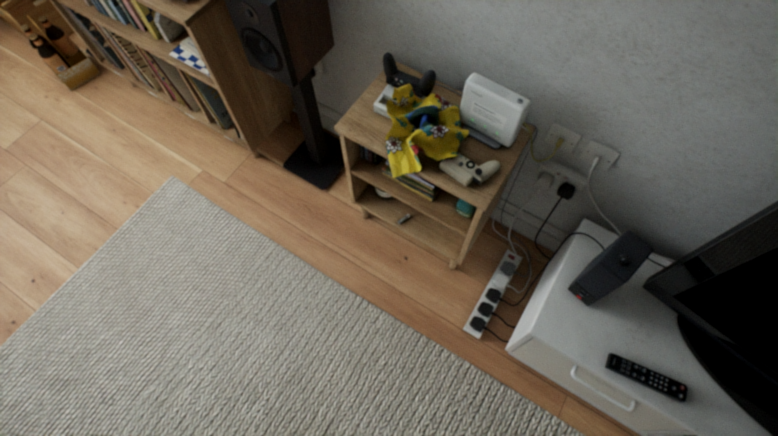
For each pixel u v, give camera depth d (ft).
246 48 4.241
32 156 6.336
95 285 5.455
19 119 6.631
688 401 3.702
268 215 5.926
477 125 3.932
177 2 4.018
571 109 3.802
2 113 6.681
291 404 4.862
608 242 4.346
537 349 4.284
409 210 5.342
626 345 3.905
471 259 5.655
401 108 4.005
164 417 4.797
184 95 5.807
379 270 5.584
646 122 3.489
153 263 5.584
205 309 5.331
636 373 3.733
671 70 3.053
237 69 4.811
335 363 5.058
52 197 6.038
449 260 5.648
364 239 5.774
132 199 6.028
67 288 5.443
